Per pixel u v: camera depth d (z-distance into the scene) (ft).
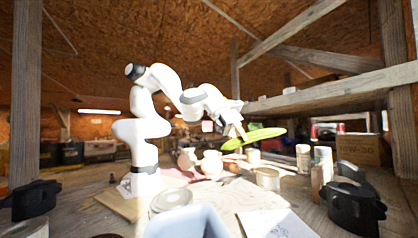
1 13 3.124
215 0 2.969
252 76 7.314
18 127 1.533
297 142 5.228
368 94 2.142
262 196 1.517
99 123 15.757
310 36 4.241
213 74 6.893
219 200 1.459
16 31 1.564
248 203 1.383
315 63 2.924
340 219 1.014
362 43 4.682
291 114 5.430
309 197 1.464
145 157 1.624
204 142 11.241
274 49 3.786
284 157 3.319
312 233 0.912
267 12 3.318
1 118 11.617
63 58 5.044
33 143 1.684
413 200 1.350
